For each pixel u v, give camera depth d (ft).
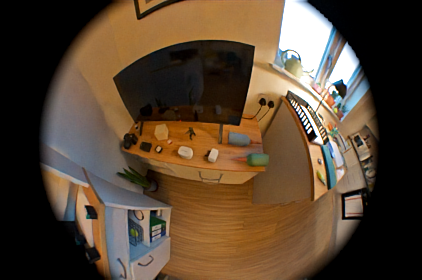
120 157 1.763
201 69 0.914
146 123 2.069
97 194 0.309
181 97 1.309
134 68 0.734
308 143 0.778
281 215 1.938
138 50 0.759
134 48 0.661
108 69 0.566
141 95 1.231
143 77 0.931
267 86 1.463
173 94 1.262
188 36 0.768
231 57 0.722
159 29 0.474
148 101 1.362
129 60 0.890
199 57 0.765
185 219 2.246
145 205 1.295
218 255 1.336
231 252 1.384
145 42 0.647
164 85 1.116
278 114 1.716
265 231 1.718
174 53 0.690
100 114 0.881
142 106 1.456
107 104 1.030
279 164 1.587
